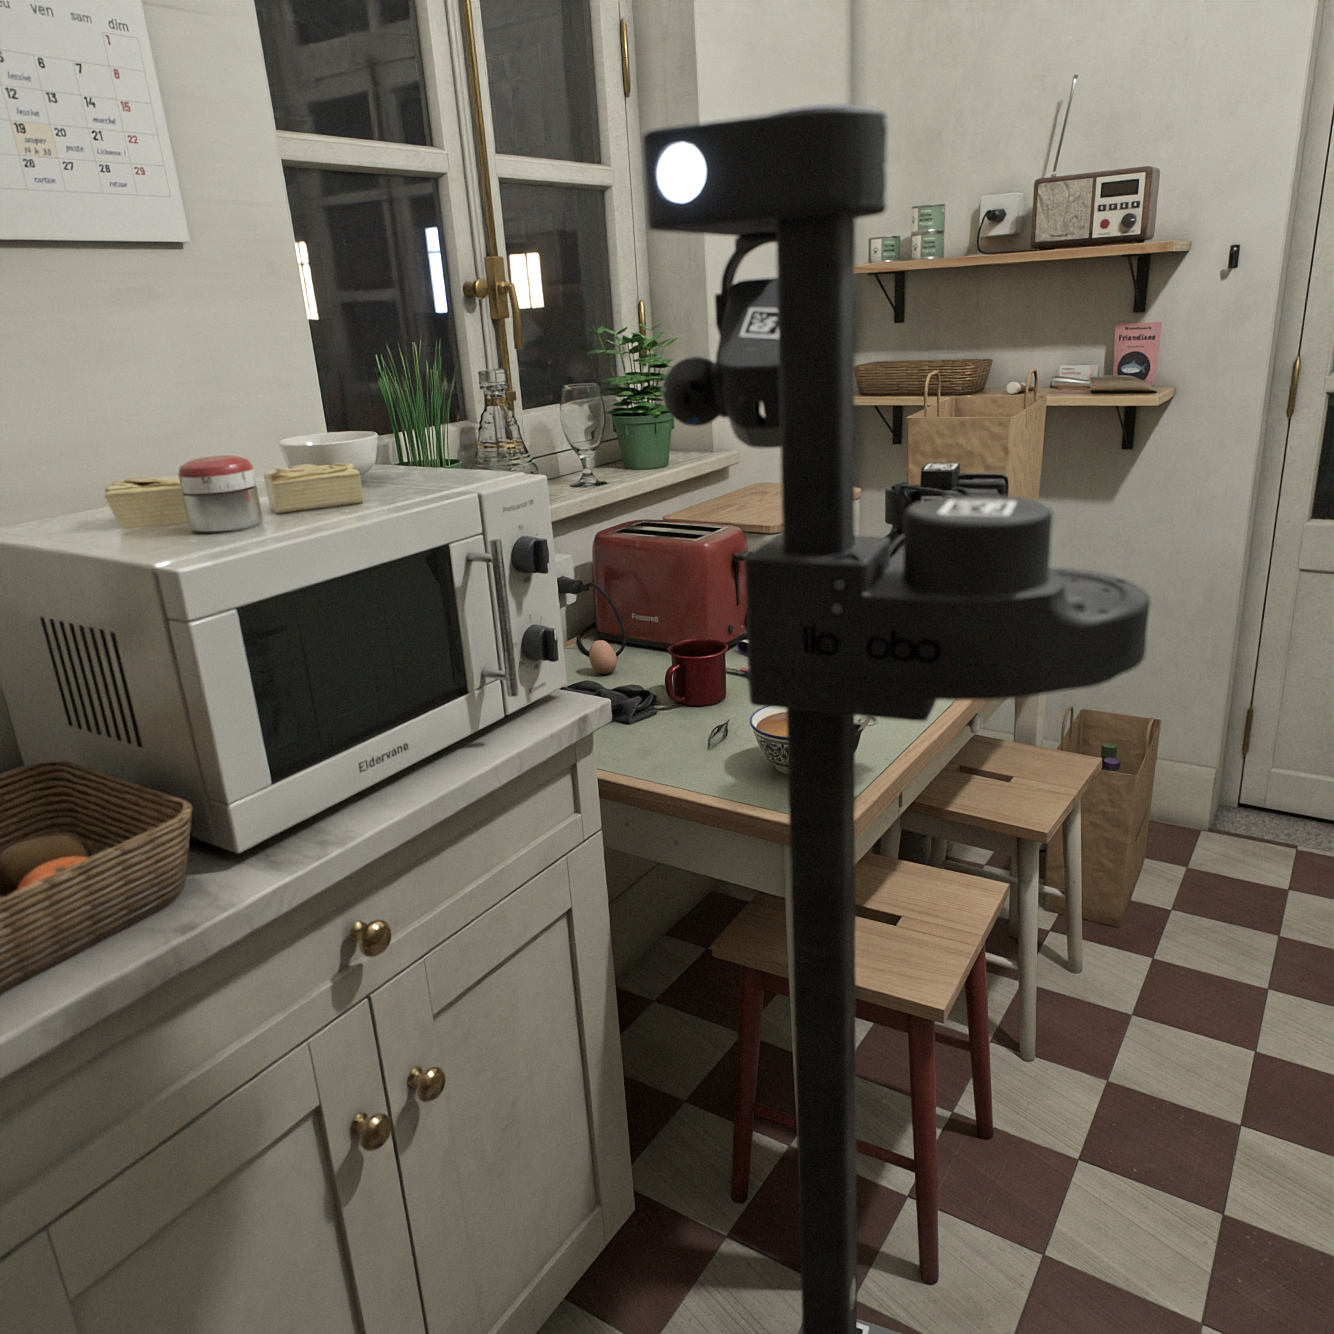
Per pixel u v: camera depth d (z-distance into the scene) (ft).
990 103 7.906
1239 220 7.293
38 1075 2.509
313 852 3.055
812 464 2.055
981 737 6.890
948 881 5.275
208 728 2.850
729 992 6.969
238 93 4.157
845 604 2.063
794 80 7.661
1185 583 8.178
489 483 3.751
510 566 3.747
